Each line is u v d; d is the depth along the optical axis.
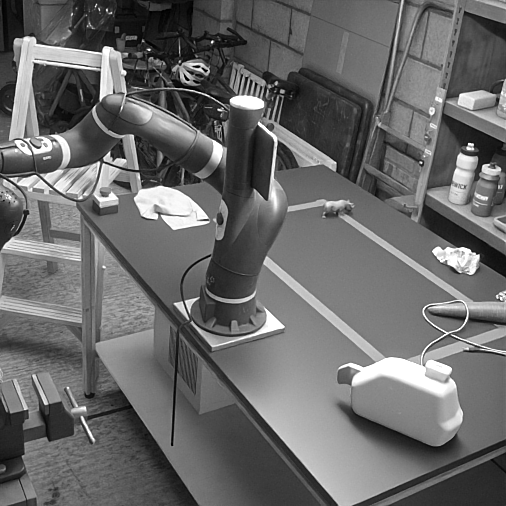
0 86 6.489
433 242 2.657
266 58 4.679
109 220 2.588
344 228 2.693
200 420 2.656
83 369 3.016
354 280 2.373
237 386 1.863
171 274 2.308
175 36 4.326
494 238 2.634
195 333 2.041
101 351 2.955
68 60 3.008
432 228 3.077
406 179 3.696
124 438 2.876
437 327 2.164
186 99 5.811
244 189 1.893
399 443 1.733
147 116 1.915
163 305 2.167
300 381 1.902
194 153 1.998
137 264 2.343
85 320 2.881
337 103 3.810
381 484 1.615
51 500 2.583
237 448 2.550
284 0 4.403
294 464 1.712
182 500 2.633
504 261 3.113
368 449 1.707
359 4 3.779
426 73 3.461
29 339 3.371
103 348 2.973
